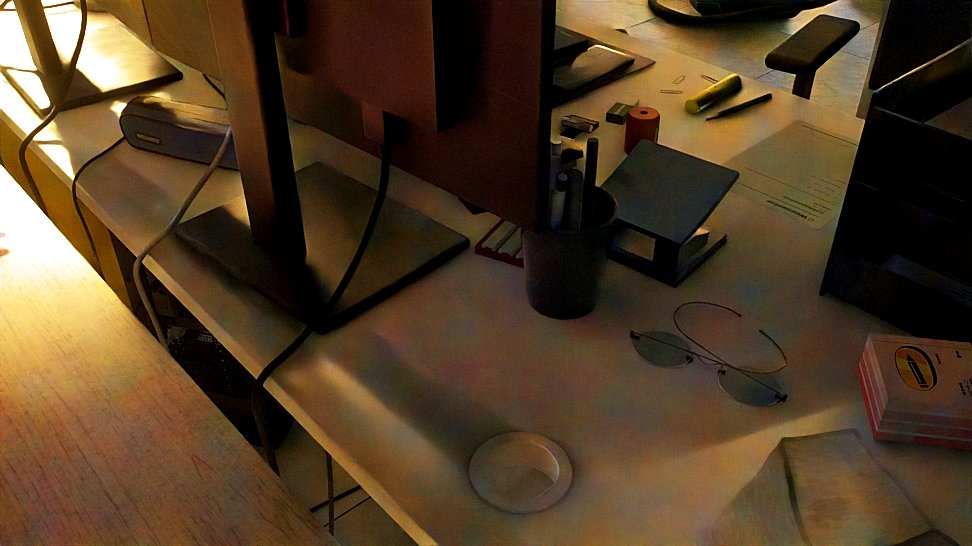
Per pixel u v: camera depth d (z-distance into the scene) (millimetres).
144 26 970
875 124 704
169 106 1014
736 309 797
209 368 1536
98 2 1082
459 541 594
